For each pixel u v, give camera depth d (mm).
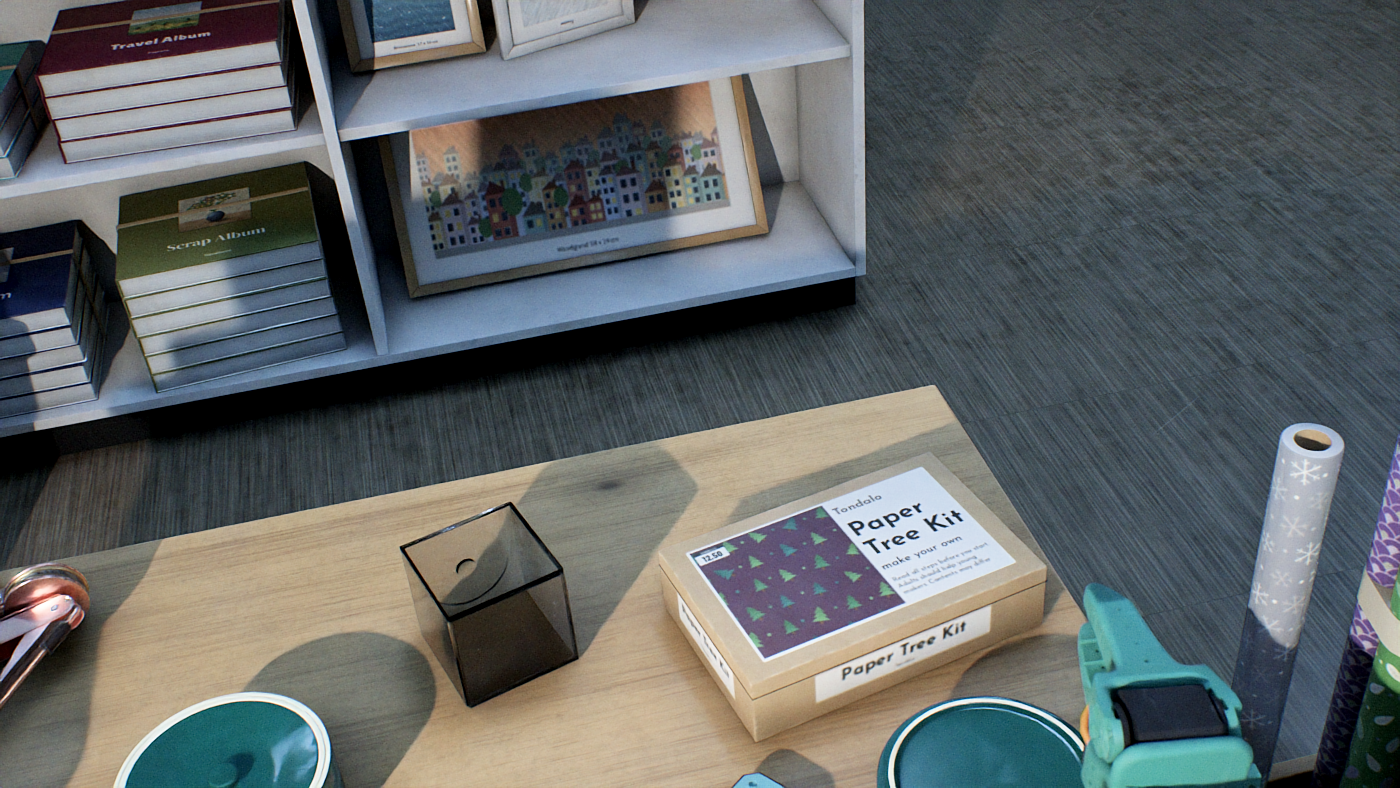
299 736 855
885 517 960
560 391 2470
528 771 880
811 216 2655
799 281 2497
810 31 2341
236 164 2513
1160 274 2611
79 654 989
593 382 2483
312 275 2337
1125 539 2079
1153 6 3543
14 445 2404
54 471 2402
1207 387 2342
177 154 2163
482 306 2499
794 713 883
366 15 2328
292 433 2434
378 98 2266
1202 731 511
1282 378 2345
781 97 2665
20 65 2235
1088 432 2275
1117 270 2632
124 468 2393
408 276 2520
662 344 2558
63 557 2227
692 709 908
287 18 2340
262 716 870
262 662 969
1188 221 2746
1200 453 2215
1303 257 2619
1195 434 2251
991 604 909
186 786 839
